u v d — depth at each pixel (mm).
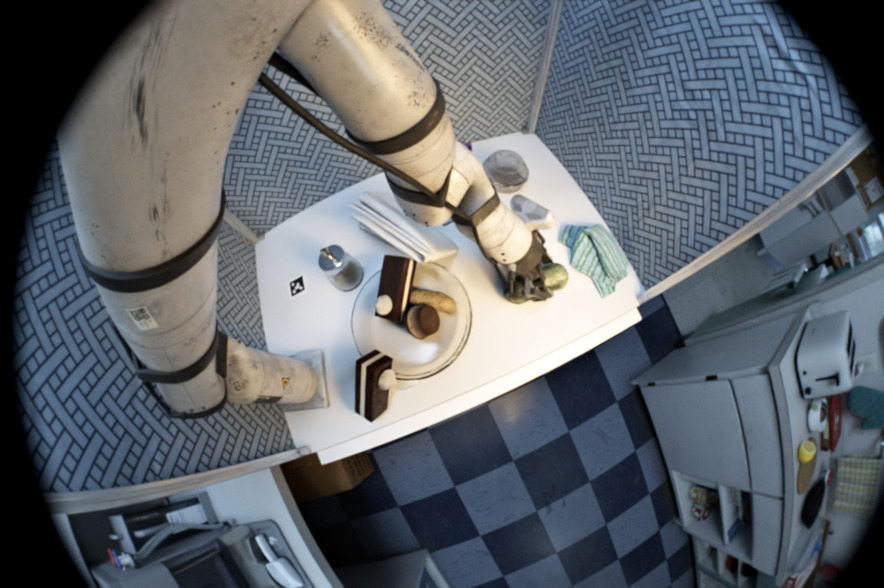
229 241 486
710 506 858
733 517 645
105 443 94
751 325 726
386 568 965
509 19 317
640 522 1077
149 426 173
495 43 375
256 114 318
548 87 503
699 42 133
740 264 1421
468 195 326
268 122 350
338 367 535
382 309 482
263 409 447
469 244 591
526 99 561
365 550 1079
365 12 70
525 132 666
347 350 543
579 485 1151
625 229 545
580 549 1064
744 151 189
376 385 439
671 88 239
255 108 305
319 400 504
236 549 325
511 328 549
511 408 1246
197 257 86
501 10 292
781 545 275
